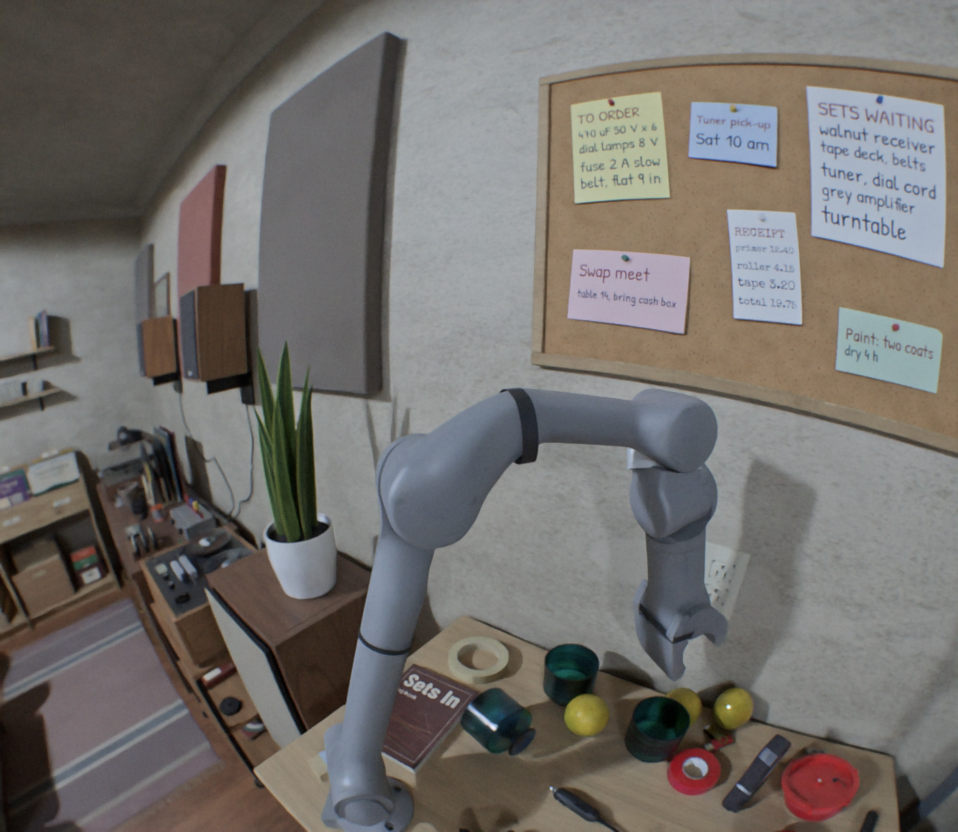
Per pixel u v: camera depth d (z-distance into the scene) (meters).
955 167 0.209
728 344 0.456
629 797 0.467
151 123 0.901
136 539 1.161
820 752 0.468
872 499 0.410
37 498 1.379
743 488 0.511
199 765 1.069
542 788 0.489
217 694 1.073
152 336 1.362
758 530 0.513
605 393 0.579
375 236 0.676
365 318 0.725
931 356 0.309
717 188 0.388
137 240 1.737
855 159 0.276
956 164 0.207
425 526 0.280
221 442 1.416
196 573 0.984
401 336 0.747
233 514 1.545
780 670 0.540
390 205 0.665
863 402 0.379
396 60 0.528
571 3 0.356
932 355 0.308
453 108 0.529
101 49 0.439
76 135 0.742
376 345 0.764
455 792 0.478
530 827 0.430
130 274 1.788
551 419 0.308
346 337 0.763
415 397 0.773
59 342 1.516
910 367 0.328
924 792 0.405
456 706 0.613
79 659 1.326
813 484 0.454
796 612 0.507
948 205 0.234
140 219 1.692
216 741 1.195
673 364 0.503
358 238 0.672
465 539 0.813
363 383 0.773
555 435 0.317
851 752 0.459
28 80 0.388
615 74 0.380
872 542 0.421
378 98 0.546
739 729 0.556
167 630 0.982
